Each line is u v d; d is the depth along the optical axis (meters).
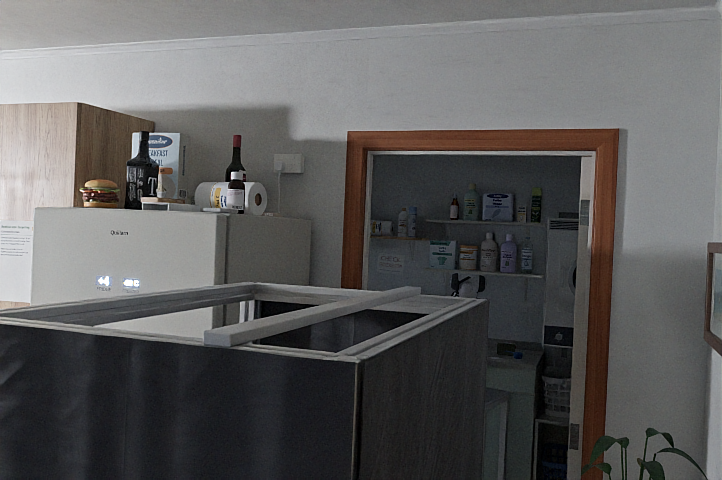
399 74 2.480
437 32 2.426
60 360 0.839
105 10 2.424
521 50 2.334
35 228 2.148
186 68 2.783
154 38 2.764
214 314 1.934
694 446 2.150
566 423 4.198
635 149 2.212
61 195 2.429
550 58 2.302
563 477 4.261
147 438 0.791
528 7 2.203
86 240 2.081
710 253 2.003
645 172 2.201
